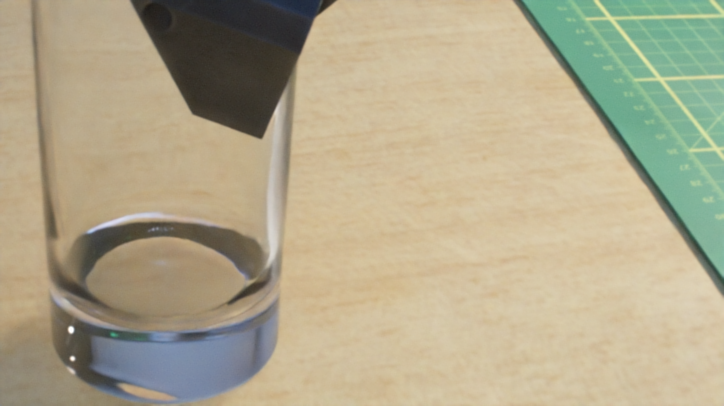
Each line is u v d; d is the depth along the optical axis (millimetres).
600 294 449
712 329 438
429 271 453
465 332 429
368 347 421
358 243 462
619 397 409
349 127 520
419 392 406
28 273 438
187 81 326
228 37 306
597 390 411
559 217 482
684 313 443
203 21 303
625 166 511
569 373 417
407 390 406
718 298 451
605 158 515
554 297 446
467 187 493
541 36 589
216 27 304
